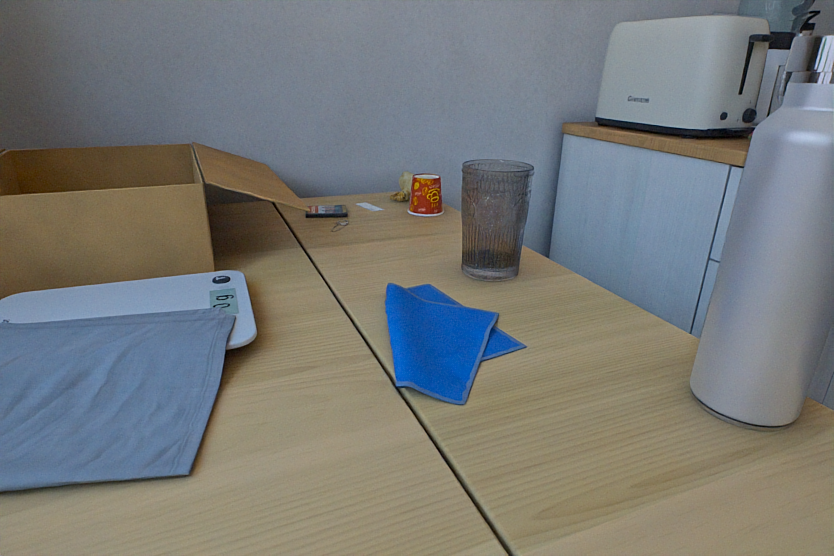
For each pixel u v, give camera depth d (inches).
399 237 29.47
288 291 22.18
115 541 10.53
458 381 16.02
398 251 27.25
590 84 44.64
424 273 24.44
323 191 38.90
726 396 14.28
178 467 12.15
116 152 31.24
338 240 28.73
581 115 45.40
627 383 16.22
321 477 12.26
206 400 14.67
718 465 12.92
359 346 17.98
